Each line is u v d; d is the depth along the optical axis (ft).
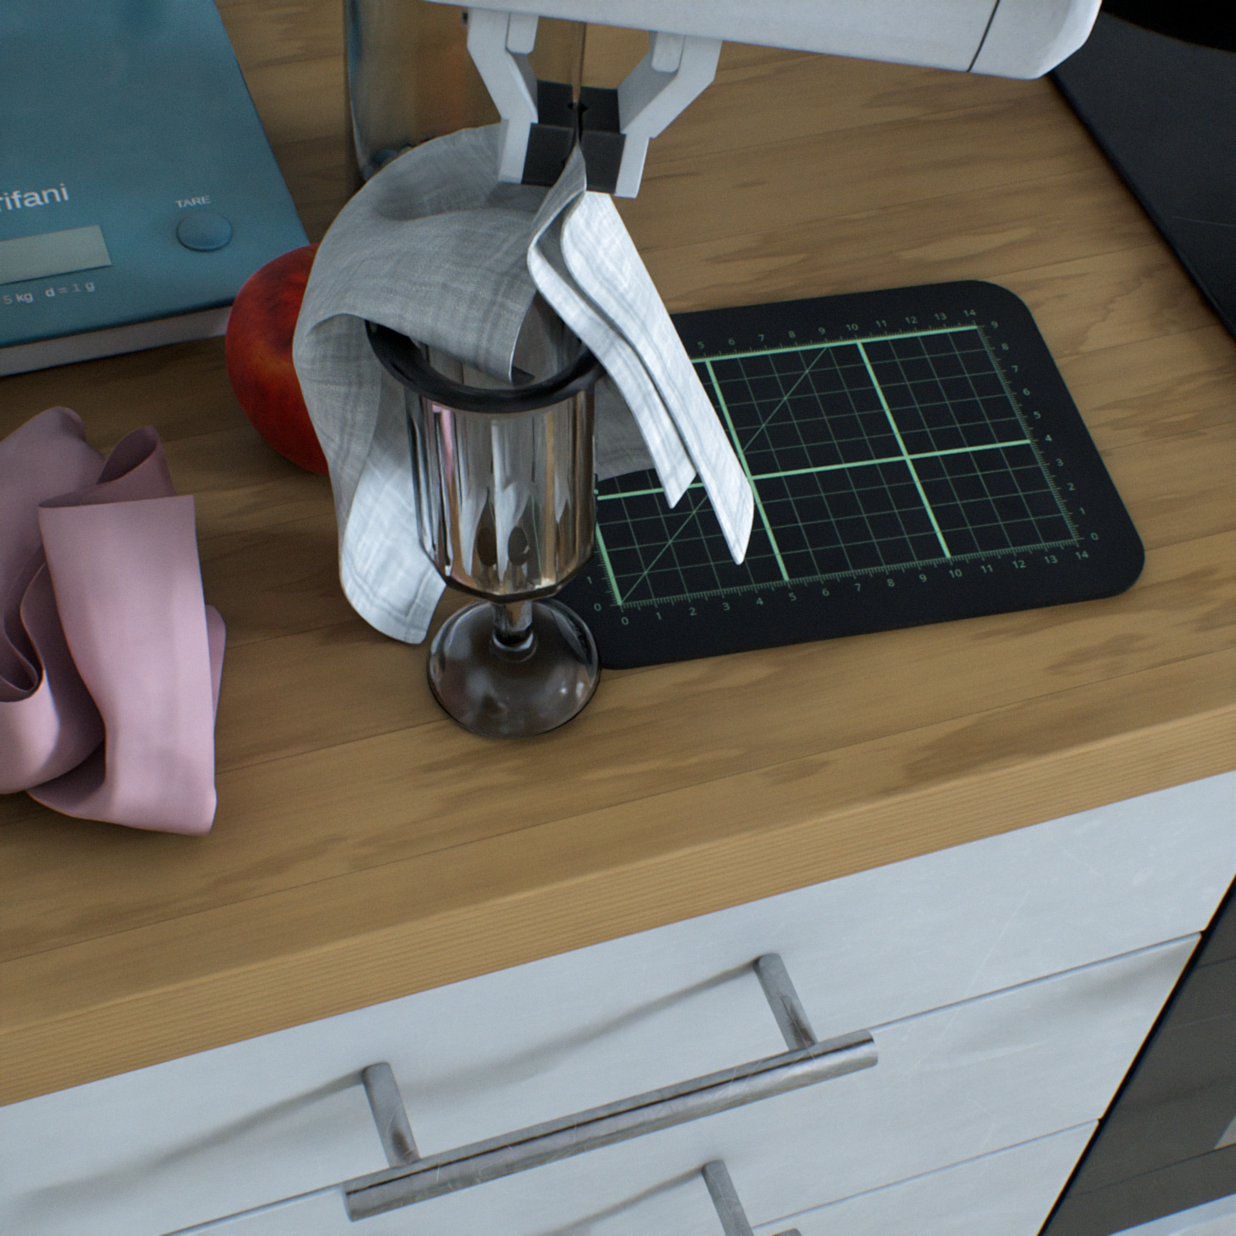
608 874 1.994
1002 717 2.130
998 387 2.377
